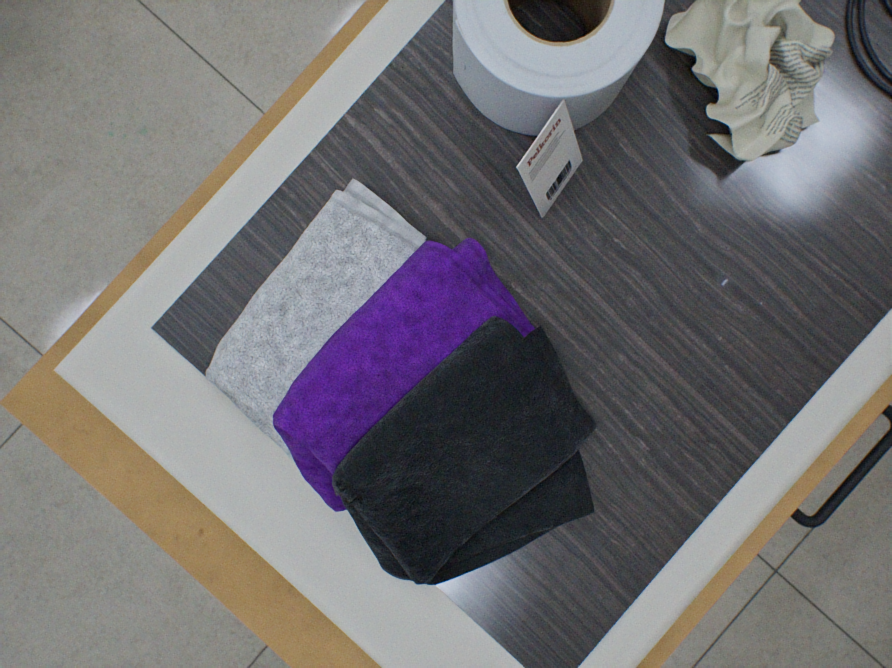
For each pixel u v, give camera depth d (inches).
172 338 26.76
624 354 26.79
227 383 25.22
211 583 26.63
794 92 26.69
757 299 26.87
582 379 26.76
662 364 26.78
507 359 24.51
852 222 26.97
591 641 26.47
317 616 26.61
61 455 26.76
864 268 26.91
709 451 26.69
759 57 25.67
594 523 26.60
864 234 26.95
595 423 26.18
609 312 26.84
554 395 25.25
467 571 26.38
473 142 27.02
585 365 26.78
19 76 58.95
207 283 26.83
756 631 57.76
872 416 26.89
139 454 26.77
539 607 26.50
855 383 26.91
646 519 26.61
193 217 27.04
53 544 57.82
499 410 24.63
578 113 24.91
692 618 26.64
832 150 27.05
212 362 25.80
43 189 58.68
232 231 27.02
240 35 59.11
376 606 26.61
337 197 25.99
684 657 57.68
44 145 58.78
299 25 59.15
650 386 26.76
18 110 58.86
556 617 26.49
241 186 27.07
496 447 25.05
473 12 22.95
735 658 57.70
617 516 26.61
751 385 26.77
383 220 25.83
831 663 57.71
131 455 26.77
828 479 58.15
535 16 27.17
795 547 57.97
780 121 25.95
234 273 26.84
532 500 25.88
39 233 58.57
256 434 26.79
